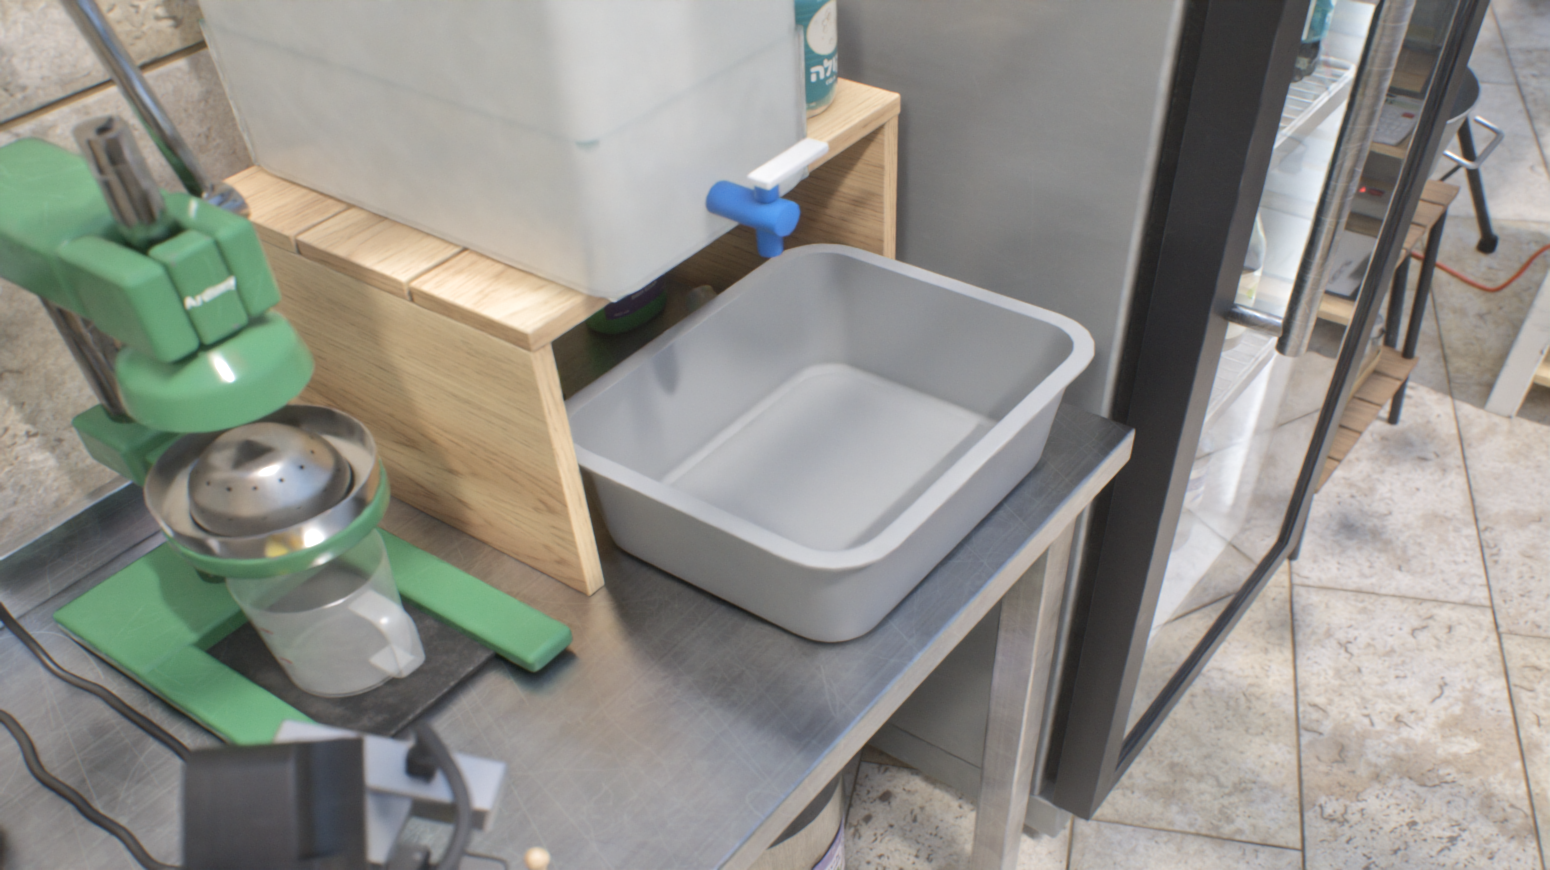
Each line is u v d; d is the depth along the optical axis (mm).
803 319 1137
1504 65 3280
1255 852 1709
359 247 876
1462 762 1798
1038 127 1028
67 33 857
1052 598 1233
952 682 1599
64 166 727
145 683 914
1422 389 2378
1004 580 1008
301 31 814
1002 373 1074
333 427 851
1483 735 1829
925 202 1141
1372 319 1623
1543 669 1909
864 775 1815
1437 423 2309
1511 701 1874
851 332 1143
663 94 761
